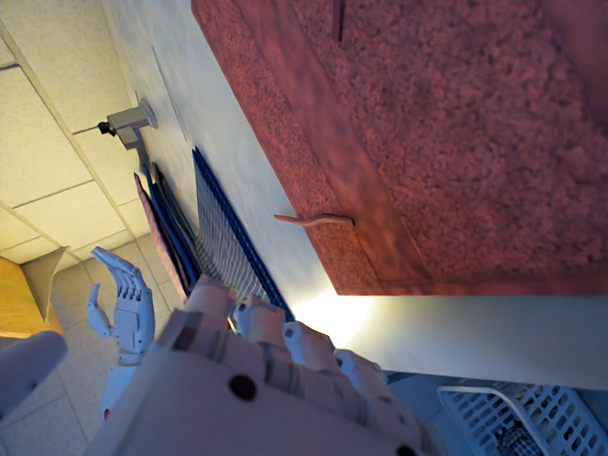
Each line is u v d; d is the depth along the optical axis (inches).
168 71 14.13
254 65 7.15
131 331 21.48
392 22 3.89
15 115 25.33
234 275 20.65
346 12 4.39
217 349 3.24
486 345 5.10
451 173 4.09
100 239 50.43
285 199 9.32
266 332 4.22
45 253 45.46
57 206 37.73
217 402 2.49
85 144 31.63
